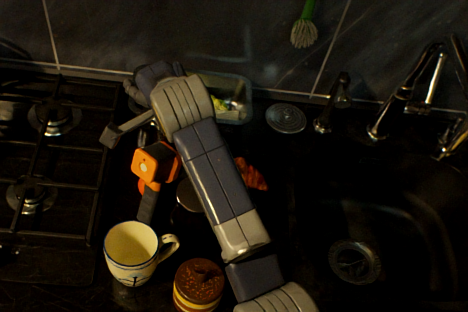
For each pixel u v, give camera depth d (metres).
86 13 0.865
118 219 0.814
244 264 0.501
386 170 1.042
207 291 0.677
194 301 0.668
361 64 0.941
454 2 0.815
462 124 0.684
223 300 0.756
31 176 0.792
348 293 0.790
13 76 0.924
